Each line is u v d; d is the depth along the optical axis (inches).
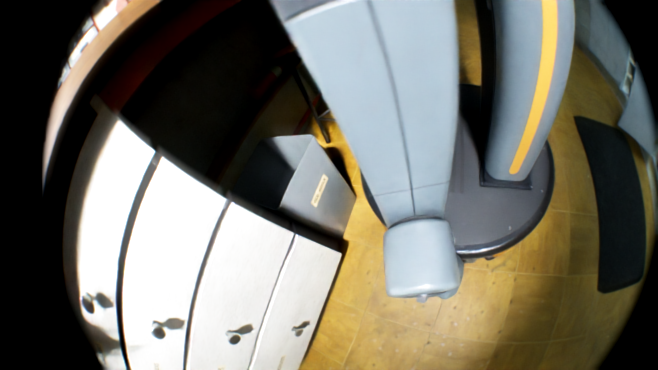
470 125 18.77
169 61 12.78
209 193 9.53
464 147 17.92
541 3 2.38
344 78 2.92
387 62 2.66
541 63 4.85
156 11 3.02
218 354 8.51
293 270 16.31
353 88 3.09
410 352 17.74
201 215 9.10
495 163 13.03
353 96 3.22
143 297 4.88
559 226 16.02
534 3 2.64
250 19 28.32
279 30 32.40
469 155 17.28
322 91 3.14
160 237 6.69
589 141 16.05
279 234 14.72
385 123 3.75
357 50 2.50
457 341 16.16
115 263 3.71
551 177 12.05
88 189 2.54
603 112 14.11
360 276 26.04
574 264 12.14
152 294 5.52
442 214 7.67
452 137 4.02
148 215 6.10
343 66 2.73
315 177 22.24
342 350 20.90
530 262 16.58
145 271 5.48
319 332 23.50
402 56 2.56
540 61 4.81
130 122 12.89
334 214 26.99
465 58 39.77
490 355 12.89
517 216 12.57
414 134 3.98
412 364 16.63
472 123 18.77
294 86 44.01
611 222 9.07
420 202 6.62
